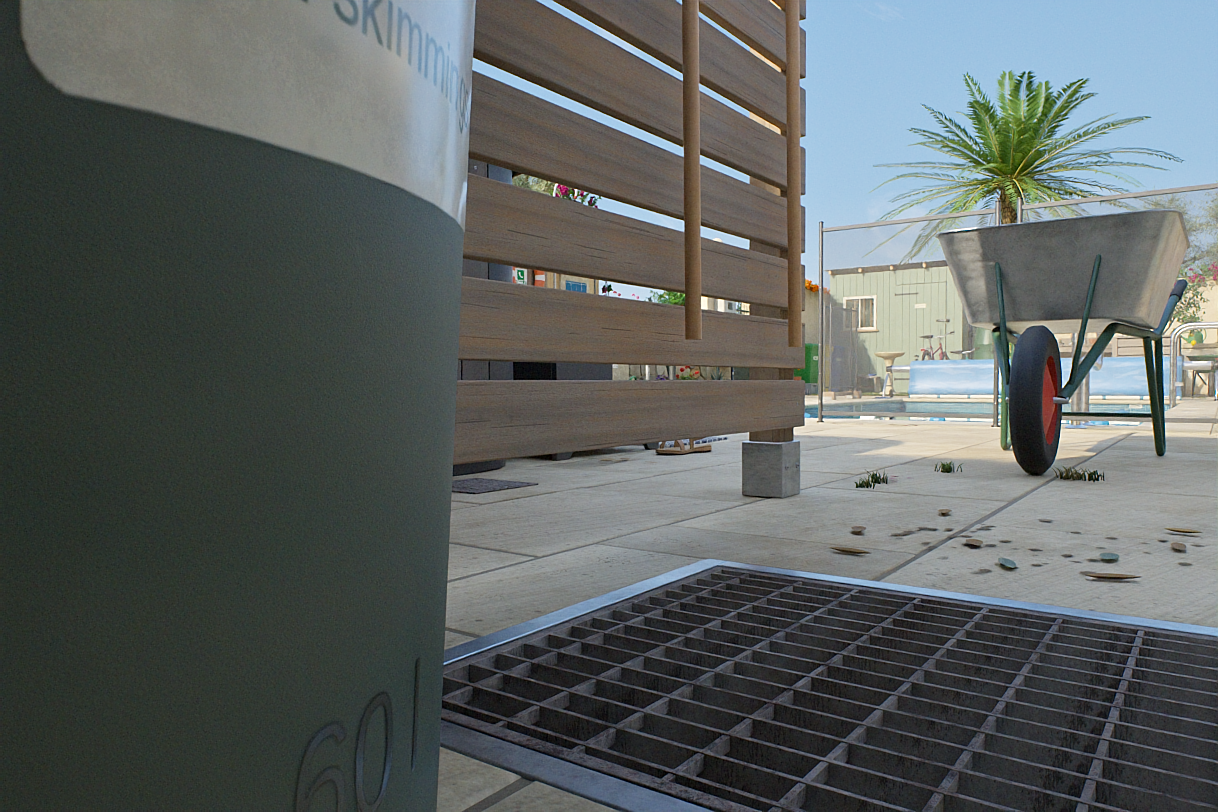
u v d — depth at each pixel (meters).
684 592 0.937
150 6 0.166
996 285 2.237
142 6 0.165
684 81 1.230
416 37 0.237
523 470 2.234
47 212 0.156
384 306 0.230
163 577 0.176
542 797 0.474
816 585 0.980
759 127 1.551
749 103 1.519
